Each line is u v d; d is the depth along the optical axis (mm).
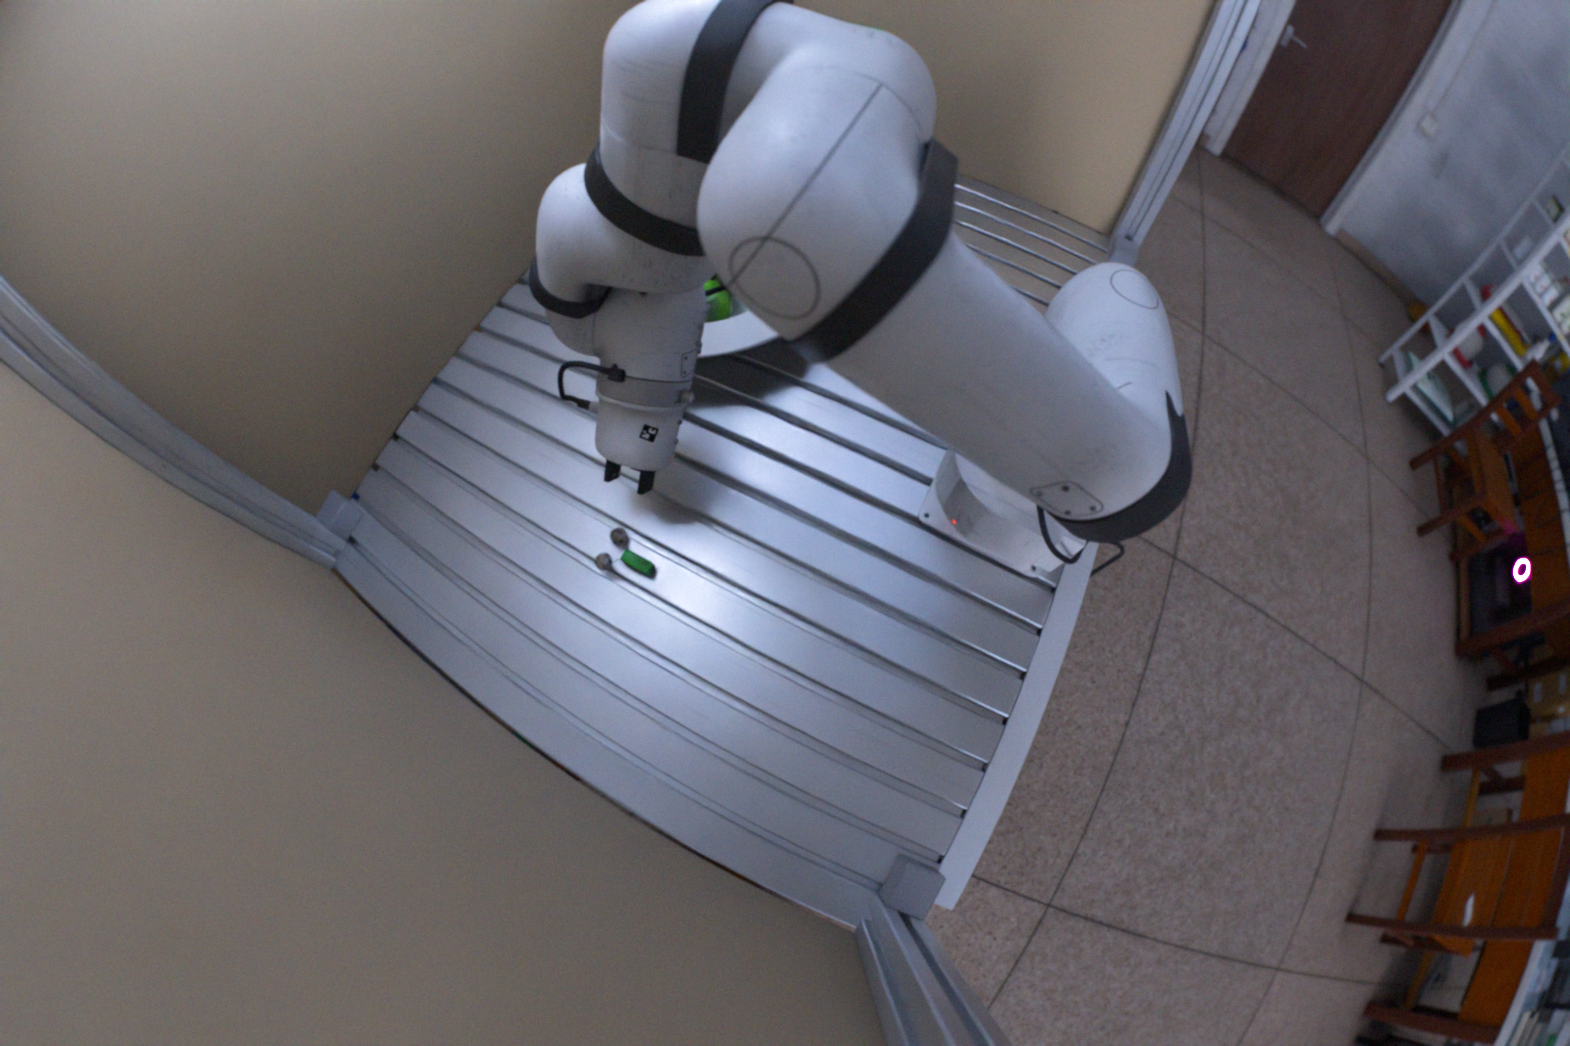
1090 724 1192
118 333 190
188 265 234
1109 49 424
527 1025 116
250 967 60
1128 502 223
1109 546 1357
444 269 524
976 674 457
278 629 262
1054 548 409
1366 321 1771
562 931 189
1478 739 933
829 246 153
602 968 176
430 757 278
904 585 488
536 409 565
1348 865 930
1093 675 1236
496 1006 116
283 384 388
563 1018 130
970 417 199
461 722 379
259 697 179
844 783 427
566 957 170
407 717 309
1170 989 895
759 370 588
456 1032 94
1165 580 1317
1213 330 1657
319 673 260
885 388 201
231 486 339
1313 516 1373
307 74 239
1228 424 1501
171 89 128
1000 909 1041
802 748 439
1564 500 573
